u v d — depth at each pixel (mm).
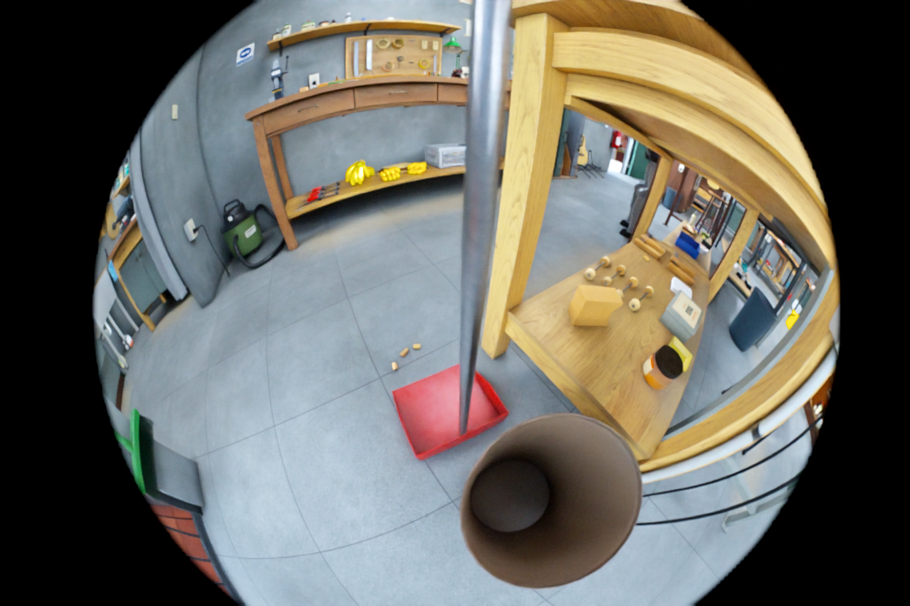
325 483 398
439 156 1489
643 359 440
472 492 427
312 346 687
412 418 552
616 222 1567
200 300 734
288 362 631
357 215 1411
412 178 1368
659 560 175
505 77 62
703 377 602
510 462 480
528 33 147
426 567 281
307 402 548
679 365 348
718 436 146
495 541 269
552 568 151
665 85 89
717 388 552
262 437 436
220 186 851
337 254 1073
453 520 378
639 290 618
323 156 1312
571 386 445
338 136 1272
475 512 391
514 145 299
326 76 845
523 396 611
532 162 292
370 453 478
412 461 477
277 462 400
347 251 1090
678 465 200
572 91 212
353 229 1263
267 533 227
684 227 1238
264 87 593
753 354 636
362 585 208
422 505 400
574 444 317
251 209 1072
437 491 428
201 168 599
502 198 380
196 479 202
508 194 363
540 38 143
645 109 149
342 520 338
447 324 783
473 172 96
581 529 227
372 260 1032
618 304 452
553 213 1517
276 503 311
